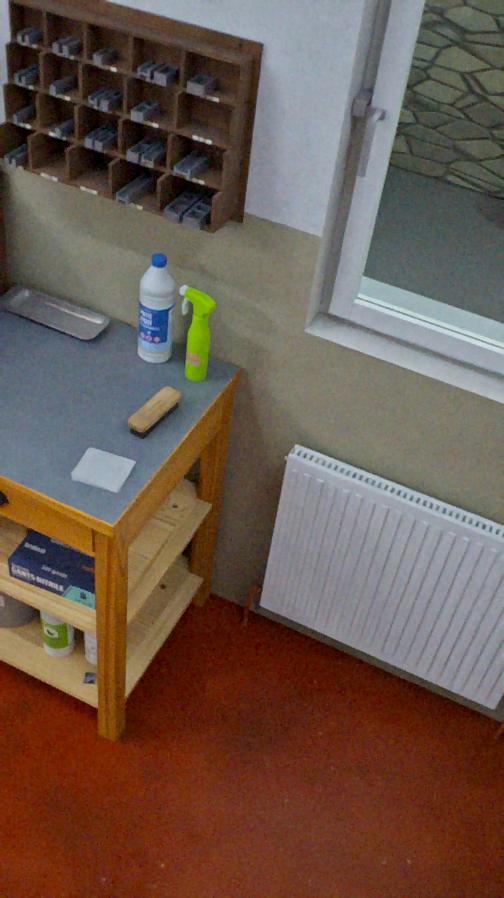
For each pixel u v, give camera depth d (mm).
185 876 2096
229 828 2192
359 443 2101
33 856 2090
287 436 2187
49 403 1926
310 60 1600
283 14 1570
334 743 2394
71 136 1825
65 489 1747
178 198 1801
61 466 1791
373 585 2252
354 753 2379
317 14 1545
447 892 2136
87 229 2062
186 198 1835
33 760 2264
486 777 2369
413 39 1564
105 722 2273
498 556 2016
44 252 2164
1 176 2052
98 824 2163
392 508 2068
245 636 2615
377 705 2495
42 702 2386
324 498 2144
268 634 2630
